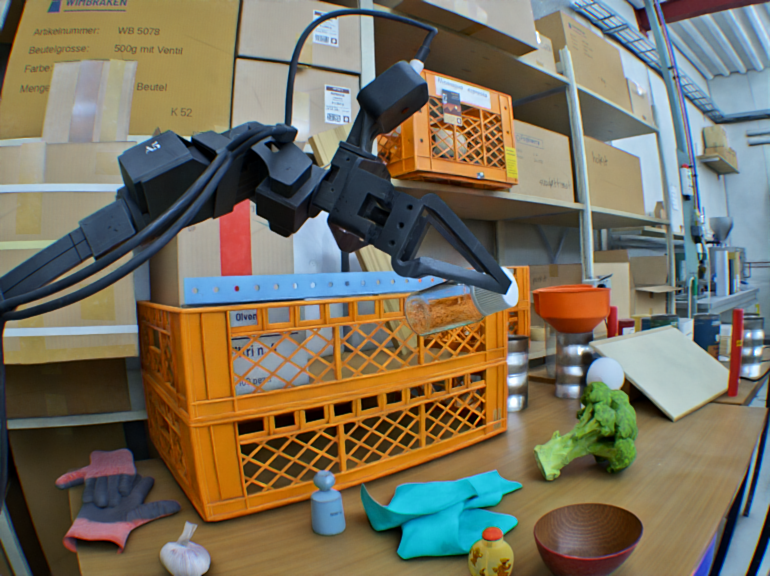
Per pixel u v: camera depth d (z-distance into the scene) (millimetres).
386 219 297
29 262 244
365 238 271
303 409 638
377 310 719
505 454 800
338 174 331
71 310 624
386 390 724
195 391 549
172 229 237
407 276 293
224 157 302
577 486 632
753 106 4312
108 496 550
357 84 1190
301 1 1076
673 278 2337
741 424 729
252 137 302
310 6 1091
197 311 548
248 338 618
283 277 679
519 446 832
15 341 564
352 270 1029
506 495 636
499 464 757
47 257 252
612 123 2246
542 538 430
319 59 1113
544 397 1154
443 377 797
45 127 602
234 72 1007
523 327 1599
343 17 1147
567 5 2776
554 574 393
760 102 4208
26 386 744
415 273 293
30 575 691
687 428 781
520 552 476
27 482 881
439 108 2064
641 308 2164
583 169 1743
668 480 586
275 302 642
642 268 2522
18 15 771
